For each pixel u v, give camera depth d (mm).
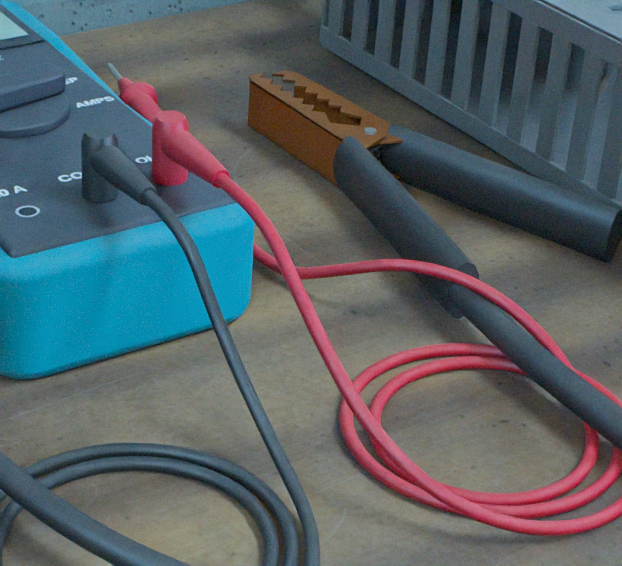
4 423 421
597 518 394
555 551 389
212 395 436
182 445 417
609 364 458
